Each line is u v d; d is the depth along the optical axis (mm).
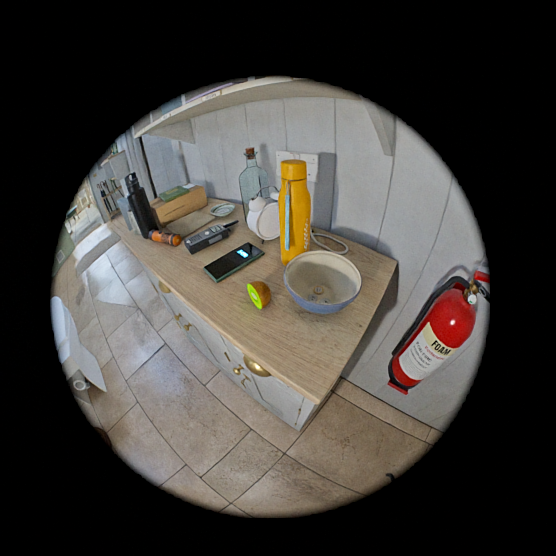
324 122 385
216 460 882
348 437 924
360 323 389
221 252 572
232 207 739
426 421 835
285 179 355
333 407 1057
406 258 495
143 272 2006
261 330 398
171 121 473
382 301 649
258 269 512
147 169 1465
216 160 716
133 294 1793
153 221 665
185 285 496
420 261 466
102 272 2140
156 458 848
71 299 1872
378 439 878
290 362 350
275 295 453
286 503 686
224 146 639
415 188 357
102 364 1281
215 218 720
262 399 949
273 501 701
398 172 362
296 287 431
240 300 451
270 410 1044
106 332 1499
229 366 874
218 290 475
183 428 1007
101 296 1829
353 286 395
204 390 1177
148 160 1320
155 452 876
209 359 1296
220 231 593
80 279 2136
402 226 448
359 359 944
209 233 590
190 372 1260
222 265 517
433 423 794
